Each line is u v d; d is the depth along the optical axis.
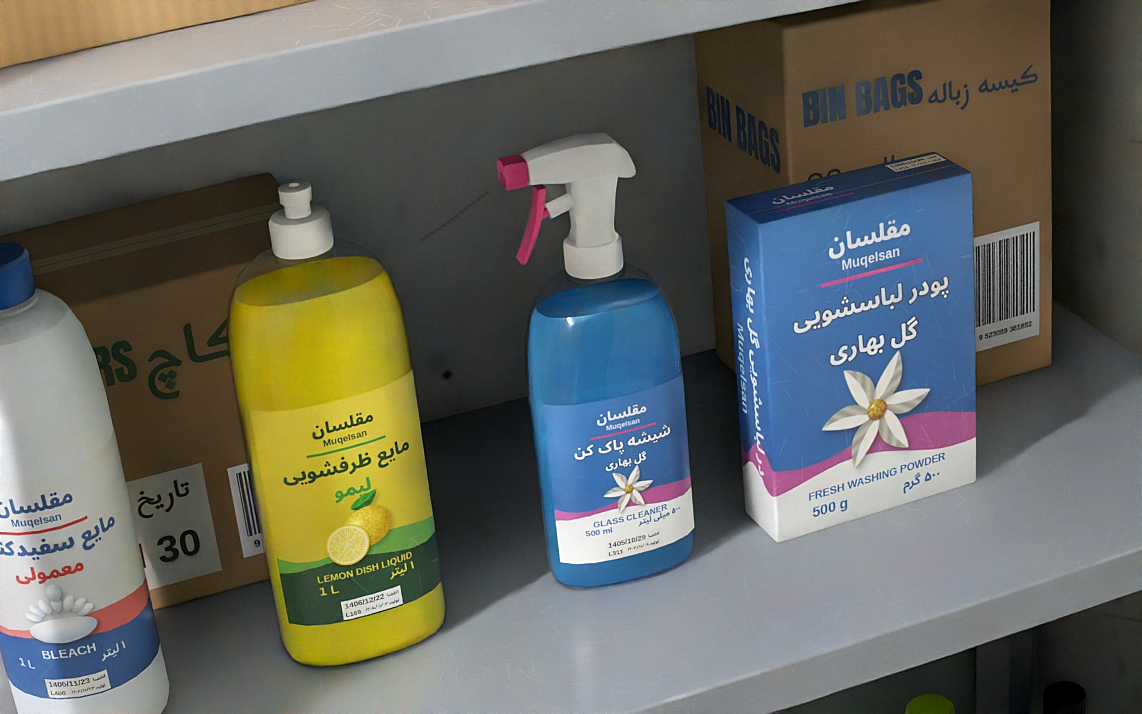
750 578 1.189
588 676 1.115
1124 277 1.456
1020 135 1.312
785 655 1.116
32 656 1.058
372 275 1.077
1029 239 1.346
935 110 1.281
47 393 1.002
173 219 1.224
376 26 0.901
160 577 1.203
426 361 1.402
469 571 1.224
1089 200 1.477
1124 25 1.379
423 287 1.380
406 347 1.095
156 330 1.146
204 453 1.184
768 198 1.168
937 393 1.226
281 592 1.125
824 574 1.186
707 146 1.377
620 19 0.934
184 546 1.202
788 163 1.260
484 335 1.411
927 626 1.137
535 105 1.361
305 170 1.319
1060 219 1.521
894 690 1.669
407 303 1.380
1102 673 1.614
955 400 1.233
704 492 1.284
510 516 1.278
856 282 1.173
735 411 1.377
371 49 0.896
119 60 0.895
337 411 1.076
